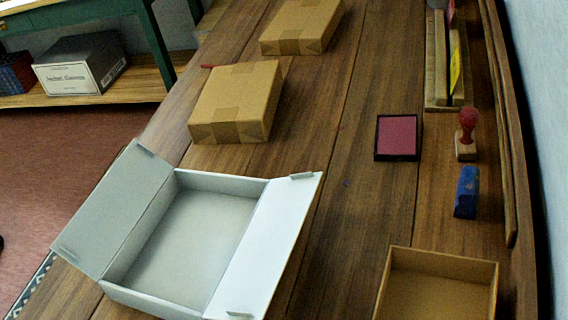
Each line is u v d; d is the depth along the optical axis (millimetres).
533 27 552
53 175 2746
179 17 2843
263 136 841
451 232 566
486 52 786
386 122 747
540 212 496
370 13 1046
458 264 497
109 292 696
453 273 511
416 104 765
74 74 2906
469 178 555
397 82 828
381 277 566
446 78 736
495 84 652
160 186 796
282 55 1053
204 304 642
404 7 1010
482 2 812
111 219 742
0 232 2528
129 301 677
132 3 2198
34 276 2152
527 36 593
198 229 753
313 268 619
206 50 1218
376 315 495
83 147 2848
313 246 645
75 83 2968
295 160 786
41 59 3071
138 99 2696
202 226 754
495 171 600
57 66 2936
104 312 706
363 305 549
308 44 992
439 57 780
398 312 520
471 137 633
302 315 575
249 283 566
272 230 613
